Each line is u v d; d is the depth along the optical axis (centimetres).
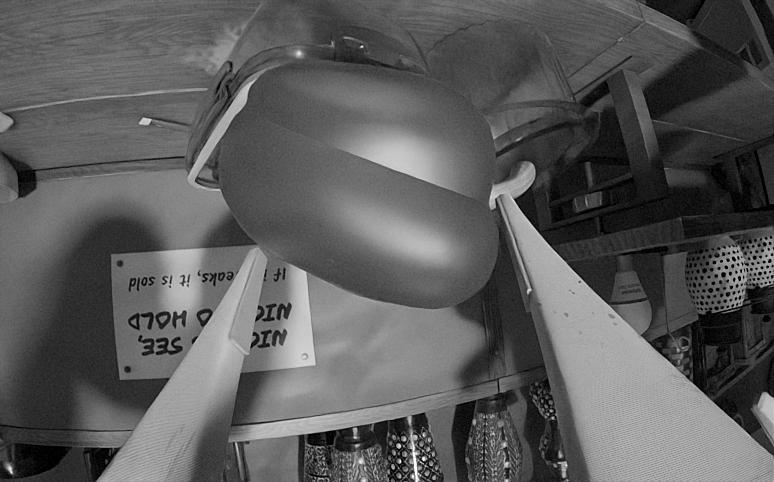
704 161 69.8
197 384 9.1
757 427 111.9
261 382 42.2
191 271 42.2
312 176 9.0
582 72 32.7
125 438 36.4
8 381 33.3
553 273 8.5
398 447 59.9
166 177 43.3
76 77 23.8
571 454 5.8
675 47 27.1
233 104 18.1
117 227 40.8
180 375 9.5
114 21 19.5
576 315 7.4
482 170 9.8
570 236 57.3
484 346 50.1
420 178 9.4
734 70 29.9
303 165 9.1
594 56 29.7
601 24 25.0
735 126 47.2
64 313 37.2
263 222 9.6
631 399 5.7
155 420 8.5
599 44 27.8
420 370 47.3
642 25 24.6
